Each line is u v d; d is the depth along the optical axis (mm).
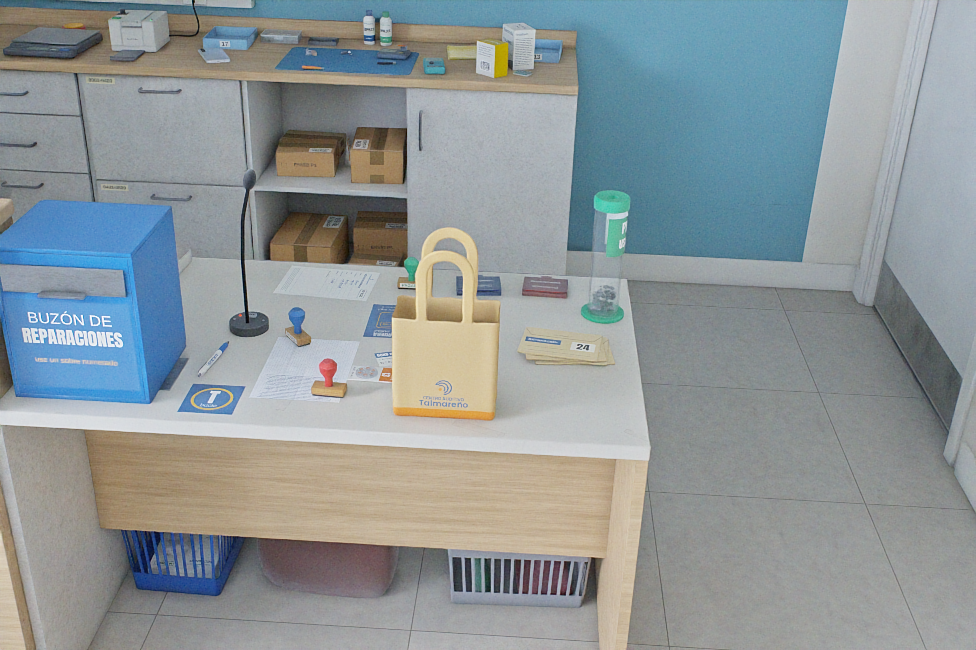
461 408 1970
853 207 4134
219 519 2475
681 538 2886
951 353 3384
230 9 3921
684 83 3954
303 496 2433
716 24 3853
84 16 3947
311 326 2283
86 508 2421
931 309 3569
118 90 3564
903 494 3091
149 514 2480
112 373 1968
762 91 3952
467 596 2621
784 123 4001
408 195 3695
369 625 2563
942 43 3593
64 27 3858
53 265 1876
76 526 2370
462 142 3582
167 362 2078
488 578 2630
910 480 3153
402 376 1945
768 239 4211
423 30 3904
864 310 4131
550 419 1990
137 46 3652
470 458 2363
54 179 3719
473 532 2453
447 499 2416
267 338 2231
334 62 3615
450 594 2666
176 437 2379
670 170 4106
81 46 3609
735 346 3845
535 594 2614
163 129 3617
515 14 3875
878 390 3603
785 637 2570
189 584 2621
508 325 2314
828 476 3158
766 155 4060
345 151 3886
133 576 2690
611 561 2325
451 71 3568
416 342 1912
